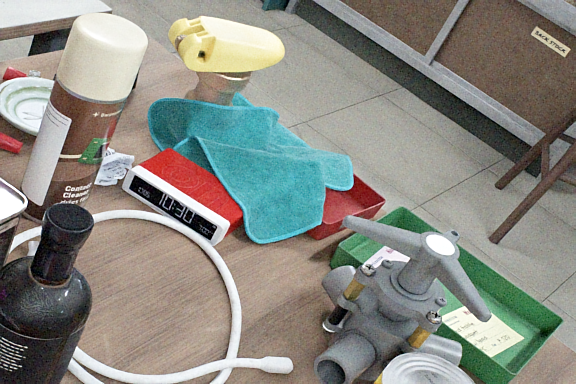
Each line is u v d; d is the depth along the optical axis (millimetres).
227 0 3041
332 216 954
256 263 853
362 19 2975
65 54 705
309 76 2821
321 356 731
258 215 878
